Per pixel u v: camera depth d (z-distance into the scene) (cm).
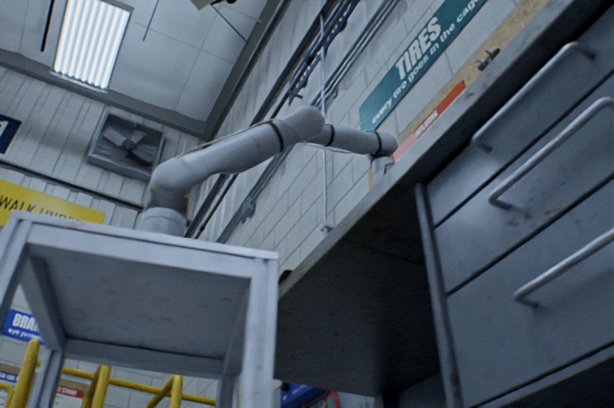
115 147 702.9
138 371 540.9
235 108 658.3
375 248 108.8
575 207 60.5
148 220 103.9
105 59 557.5
